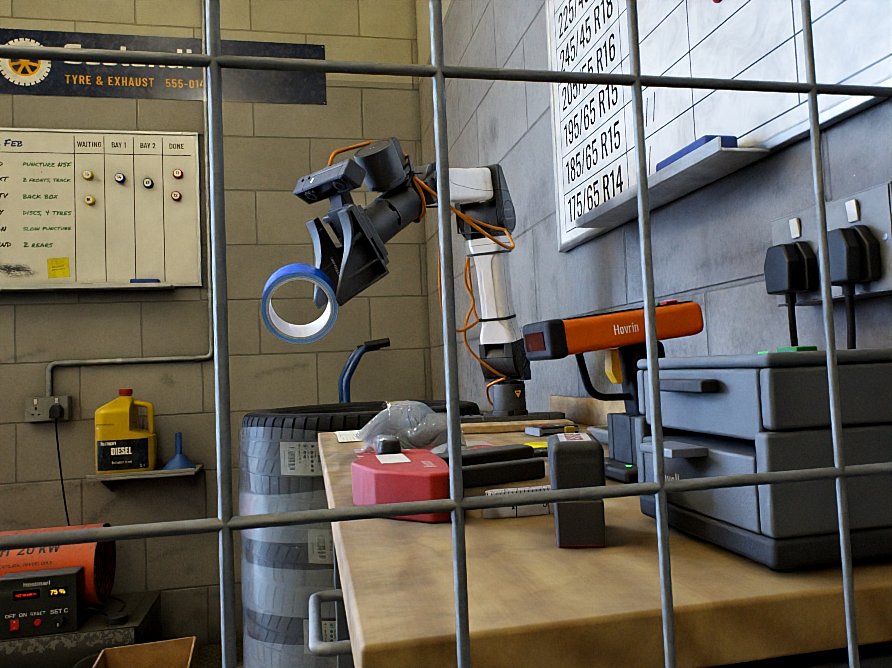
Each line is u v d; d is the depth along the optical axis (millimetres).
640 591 346
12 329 2619
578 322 654
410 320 2927
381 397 2882
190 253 2752
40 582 2155
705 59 870
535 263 1569
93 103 2727
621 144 1105
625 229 1127
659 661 318
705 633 323
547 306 1501
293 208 2858
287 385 2809
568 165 1325
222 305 220
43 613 2151
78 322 2666
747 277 821
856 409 370
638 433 498
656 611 320
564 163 1345
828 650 372
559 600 338
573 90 1290
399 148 973
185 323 2745
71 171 2682
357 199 2914
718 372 406
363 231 887
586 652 311
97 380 2667
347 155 2917
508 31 1713
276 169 2854
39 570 2222
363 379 2872
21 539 205
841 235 586
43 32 2704
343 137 2918
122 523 2653
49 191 2662
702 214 909
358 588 371
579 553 420
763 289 793
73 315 2664
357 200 2914
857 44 634
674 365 455
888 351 377
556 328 645
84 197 2668
